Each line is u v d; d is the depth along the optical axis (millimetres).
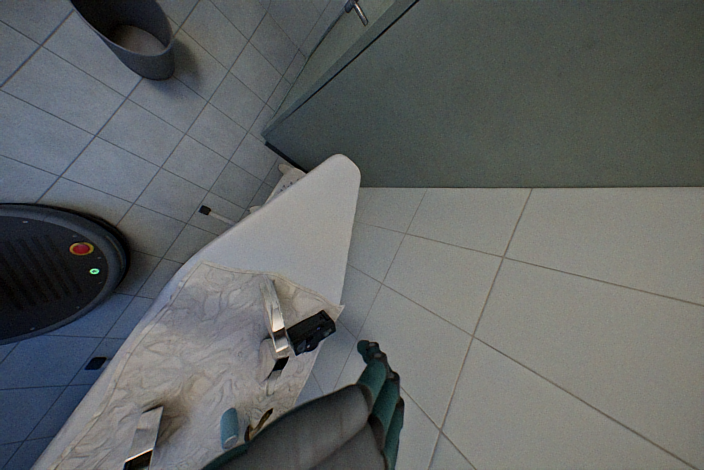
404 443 487
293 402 590
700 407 303
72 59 852
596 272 405
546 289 437
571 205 473
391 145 643
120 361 374
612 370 351
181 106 1025
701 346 319
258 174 1254
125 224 986
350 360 675
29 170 838
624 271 386
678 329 334
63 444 360
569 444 349
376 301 706
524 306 447
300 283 542
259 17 1146
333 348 745
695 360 317
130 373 384
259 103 1201
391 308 655
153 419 373
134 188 982
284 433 104
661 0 235
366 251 854
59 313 787
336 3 956
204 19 1029
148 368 397
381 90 475
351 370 657
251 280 470
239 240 443
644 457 311
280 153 1250
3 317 731
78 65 860
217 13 1052
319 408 115
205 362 447
